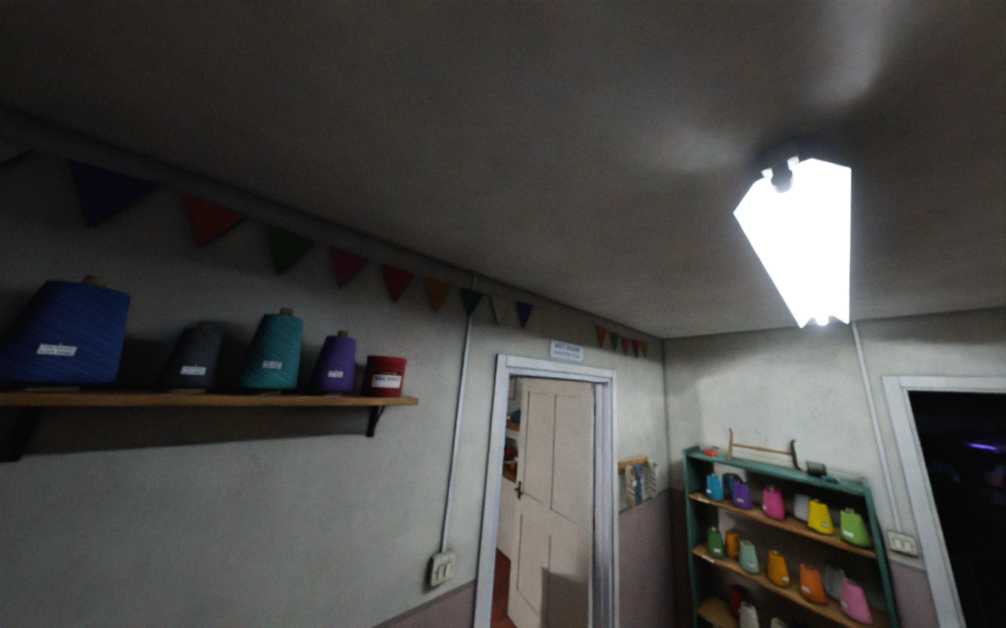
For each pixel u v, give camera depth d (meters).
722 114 0.497
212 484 0.685
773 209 0.671
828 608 1.390
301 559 0.773
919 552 1.360
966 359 1.359
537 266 1.178
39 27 0.428
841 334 1.704
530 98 0.489
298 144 0.619
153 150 0.662
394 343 1.013
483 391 1.236
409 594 0.938
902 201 0.680
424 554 0.985
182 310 0.690
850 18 0.363
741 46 0.399
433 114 0.530
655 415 2.306
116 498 0.595
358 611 0.841
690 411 2.290
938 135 0.511
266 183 0.756
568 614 1.781
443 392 1.112
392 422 0.973
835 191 0.559
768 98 0.466
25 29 0.431
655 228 0.854
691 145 0.562
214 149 0.648
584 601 1.690
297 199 0.818
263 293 0.794
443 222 0.891
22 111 0.577
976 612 1.993
